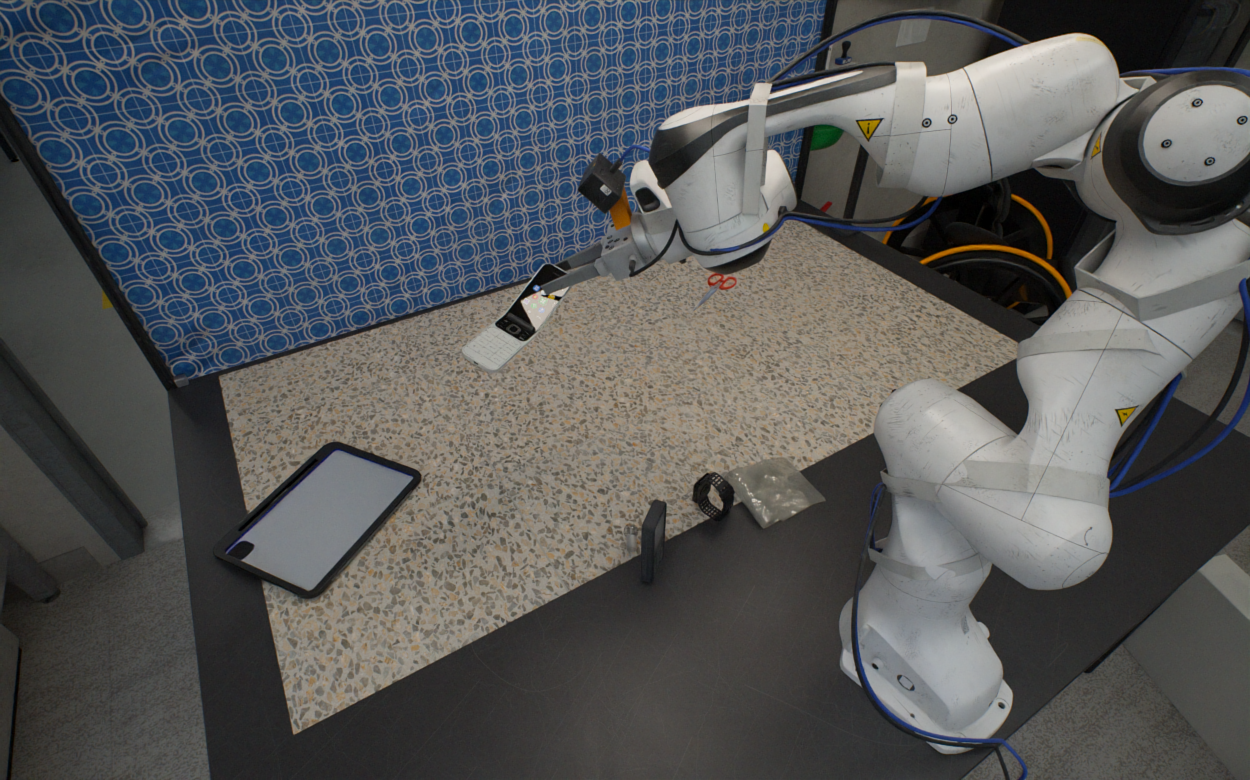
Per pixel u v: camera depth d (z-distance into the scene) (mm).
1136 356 552
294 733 796
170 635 1685
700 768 765
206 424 1212
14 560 1639
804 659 865
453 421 1214
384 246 1367
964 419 654
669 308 1499
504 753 778
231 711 817
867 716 810
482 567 974
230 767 768
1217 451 1151
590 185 778
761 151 650
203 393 1278
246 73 1074
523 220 1506
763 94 646
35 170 993
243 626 904
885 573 776
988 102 566
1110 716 1524
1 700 1488
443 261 1459
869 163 2642
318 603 929
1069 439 576
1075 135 570
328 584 937
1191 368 2503
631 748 782
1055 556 566
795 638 888
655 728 800
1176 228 514
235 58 1055
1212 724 1454
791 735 793
